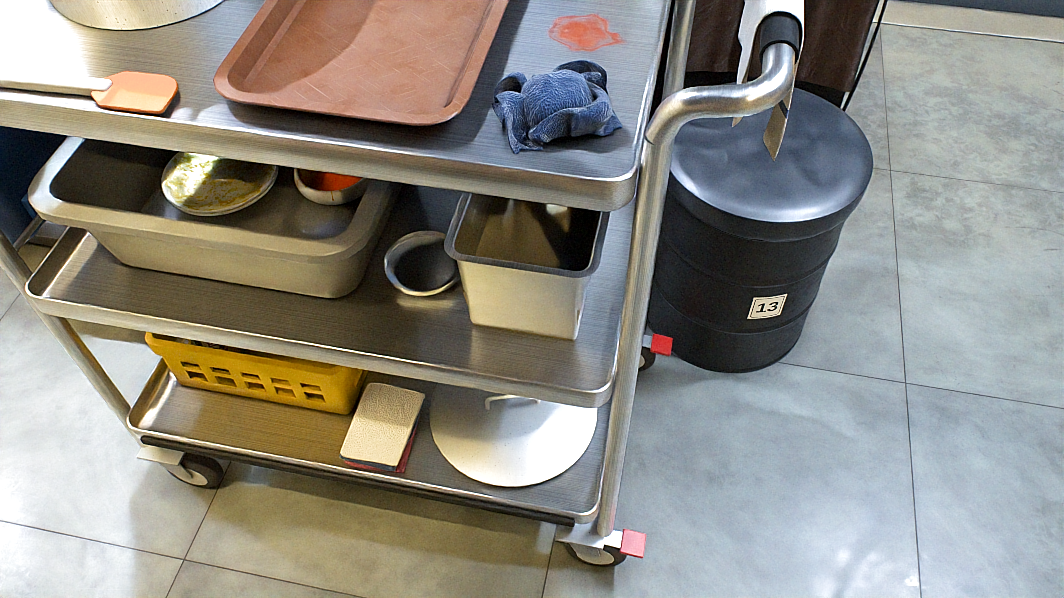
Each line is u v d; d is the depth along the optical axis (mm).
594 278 1108
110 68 855
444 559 1421
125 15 877
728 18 1492
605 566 1397
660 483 1503
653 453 1539
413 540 1442
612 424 1051
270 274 1061
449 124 797
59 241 1121
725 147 1388
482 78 840
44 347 1699
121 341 1706
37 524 1466
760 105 645
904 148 2037
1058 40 2291
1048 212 1902
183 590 1393
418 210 1187
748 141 1398
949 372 1641
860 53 1483
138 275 1118
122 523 1466
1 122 811
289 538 1446
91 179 1092
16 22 907
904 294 1761
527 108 773
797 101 1454
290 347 1027
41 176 1034
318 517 1469
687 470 1518
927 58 2254
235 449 1300
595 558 1367
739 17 1496
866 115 2113
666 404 1603
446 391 1375
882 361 1658
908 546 1427
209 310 1081
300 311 1079
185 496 1496
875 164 2003
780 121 772
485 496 1246
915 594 1377
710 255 1417
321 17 904
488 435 1315
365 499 1489
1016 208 1910
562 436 1318
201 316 1075
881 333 1700
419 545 1436
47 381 1648
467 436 1319
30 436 1574
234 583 1399
